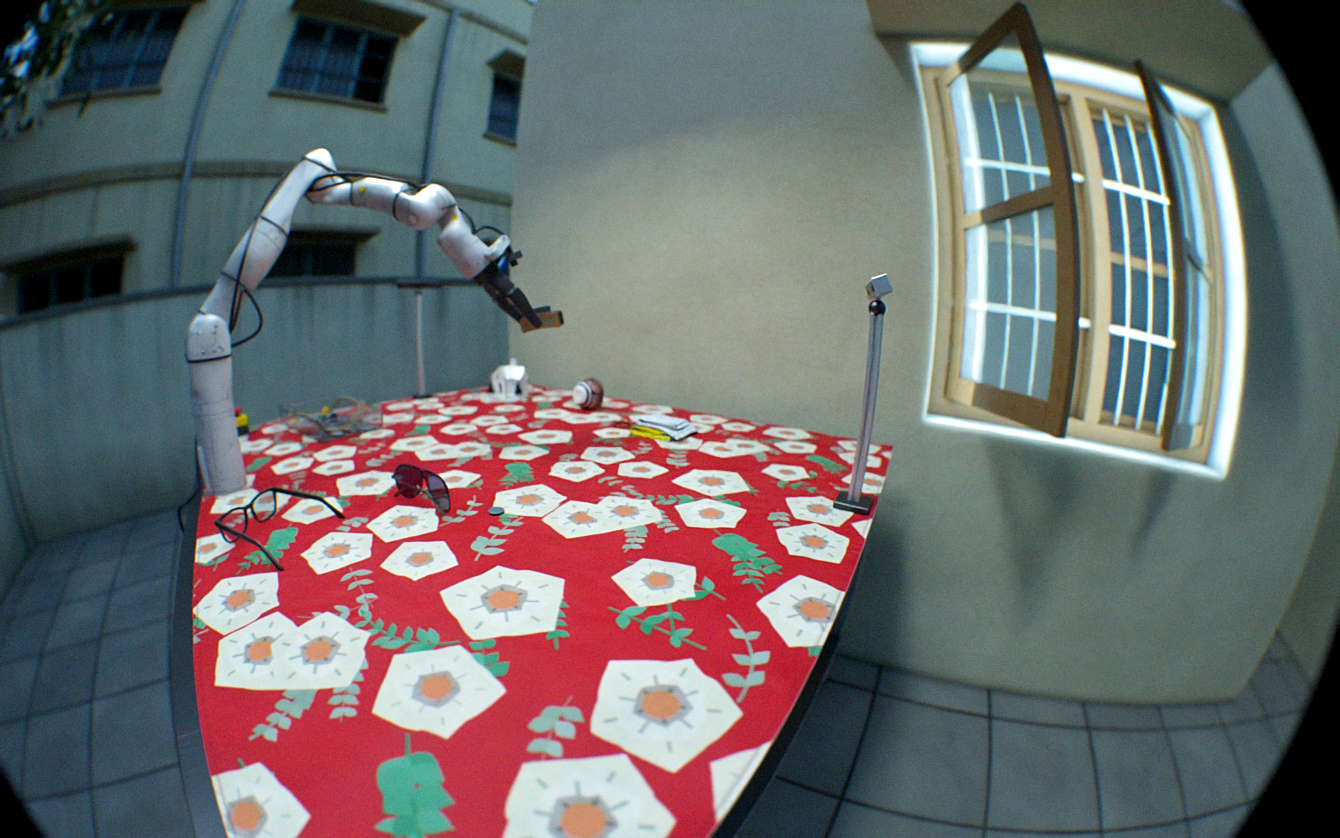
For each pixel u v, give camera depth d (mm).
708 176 1290
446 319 3602
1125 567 627
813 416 1239
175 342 1660
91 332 1038
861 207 1029
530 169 1776
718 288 1353
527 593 408
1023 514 867
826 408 1210
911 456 1071
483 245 758
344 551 436
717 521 589
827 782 763
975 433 945
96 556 906
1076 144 637
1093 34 313
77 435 994
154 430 1576
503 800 179
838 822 631
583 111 1539
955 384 1021
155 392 1565
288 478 630
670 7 1191
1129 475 630
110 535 1132
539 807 178
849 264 1089
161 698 538
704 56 1180
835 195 1066
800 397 1254
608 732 244
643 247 1494
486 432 1026
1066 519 776
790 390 1270
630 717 259
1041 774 508
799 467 822
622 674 304
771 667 307
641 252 1503
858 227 1049
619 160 1483
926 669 1075
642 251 1500
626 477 757
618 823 171
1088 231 701
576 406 1374
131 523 1349
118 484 1307
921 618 1085
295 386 2535
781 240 1196
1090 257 716
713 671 307
